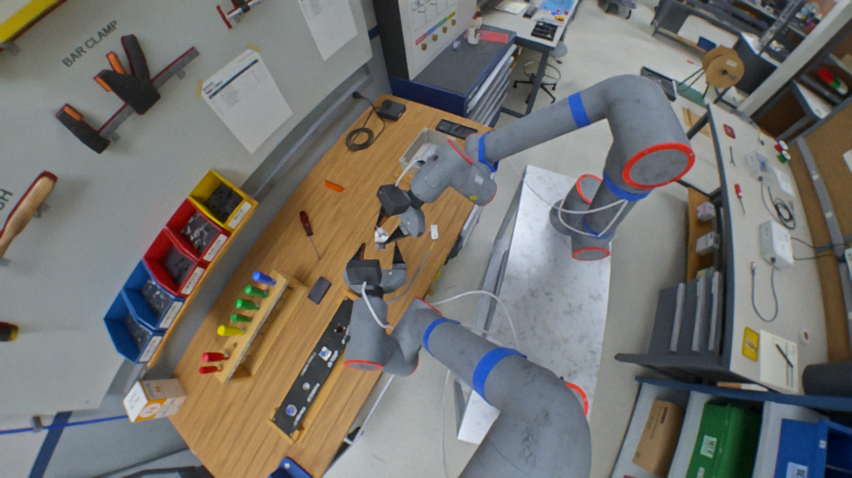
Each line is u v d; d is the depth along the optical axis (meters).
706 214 1.597
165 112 0.448
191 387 0.655
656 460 0.906
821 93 1.463
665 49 3.291
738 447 0.600
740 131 1.163
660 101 0.317
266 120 0.739
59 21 0.191
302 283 0.841
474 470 0.191
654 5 4.416
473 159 0.628
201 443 0.569
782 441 0.431
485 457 0.194
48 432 0.274
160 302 0.489
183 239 0.558
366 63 1.061
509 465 0.173
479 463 0.193
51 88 0.221
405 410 1.354
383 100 1.260
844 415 0.379
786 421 0.454
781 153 1.036
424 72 1.252
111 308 0.430
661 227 1.829
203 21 0.430
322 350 0.684
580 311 0.759
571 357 0.696
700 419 0.806
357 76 1.085
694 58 3.235
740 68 1.861
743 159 1.053
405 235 0.617
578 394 0.480
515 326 0.751
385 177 1.033
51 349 0.292
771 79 1.825
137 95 0.362
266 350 0.722
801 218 0.860
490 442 0.204
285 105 0.782
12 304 0.216
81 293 0.358
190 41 0.427
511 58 1.608
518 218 0.919
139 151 0.423
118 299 0.446
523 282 0.814
